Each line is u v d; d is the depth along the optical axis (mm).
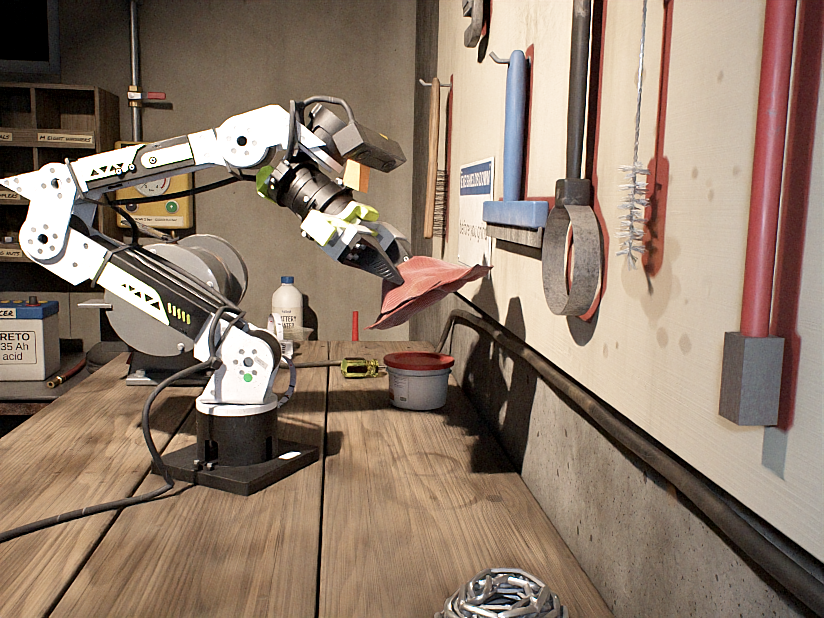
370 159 818
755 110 372
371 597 612
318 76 2192
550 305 642
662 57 478
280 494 823
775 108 325
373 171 2246
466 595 553
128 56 2130
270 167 851
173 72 2149
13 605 586
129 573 642
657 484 527
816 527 322
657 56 486
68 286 2203
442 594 620
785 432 344
